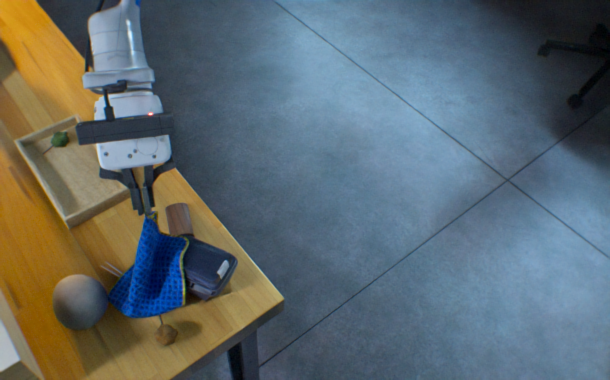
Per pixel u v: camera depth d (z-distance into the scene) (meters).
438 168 2.058
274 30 2.587
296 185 1.971
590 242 1.868
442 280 1.743
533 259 1.812
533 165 2.092
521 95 2.360
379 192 1.968
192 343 0.795
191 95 2.261
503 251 1.827
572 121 2.266
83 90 1.140
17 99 1.112
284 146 2.095
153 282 0.828
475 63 2.493
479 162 2.089
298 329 1.612
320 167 2.034
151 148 0.736
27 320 0.806
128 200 0.958
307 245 1.806
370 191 1.969
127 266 0.873
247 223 1.852
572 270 1.791
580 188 2.026
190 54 2.438
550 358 1.590
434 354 1.581
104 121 0.676
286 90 2.309
